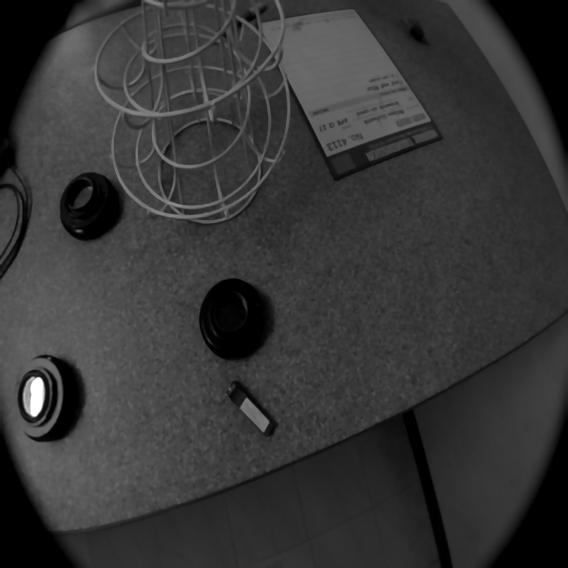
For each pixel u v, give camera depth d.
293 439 0.283
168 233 0.332
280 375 0.300
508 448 0.684
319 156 0.395
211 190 0.356
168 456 0.263
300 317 0.322
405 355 0.324
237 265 0.331
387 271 0.354
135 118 0.377
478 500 0.816
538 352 0.572
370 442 1.182
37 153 0.343
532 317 0.365
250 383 0.294
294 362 0.306
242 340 0.285
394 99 0.450
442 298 0.353
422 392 0.313
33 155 0.341
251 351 0.304
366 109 0.433
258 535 1.028
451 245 0.380
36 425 0.229
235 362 0.298
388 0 0.563
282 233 0.351
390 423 1.215
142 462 0.258
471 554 0.855
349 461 1.150
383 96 0.449
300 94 0.423
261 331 0.298
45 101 0.372
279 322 0.317
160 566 0.947
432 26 0.557
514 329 0.354
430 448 1.059
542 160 0.481
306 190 0.375
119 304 0.300
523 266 0.389
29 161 0.338
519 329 0.356
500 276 0.377
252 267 0.332
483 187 0.424
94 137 0.360
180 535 0.992
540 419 0.575
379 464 1.159
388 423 1.214
